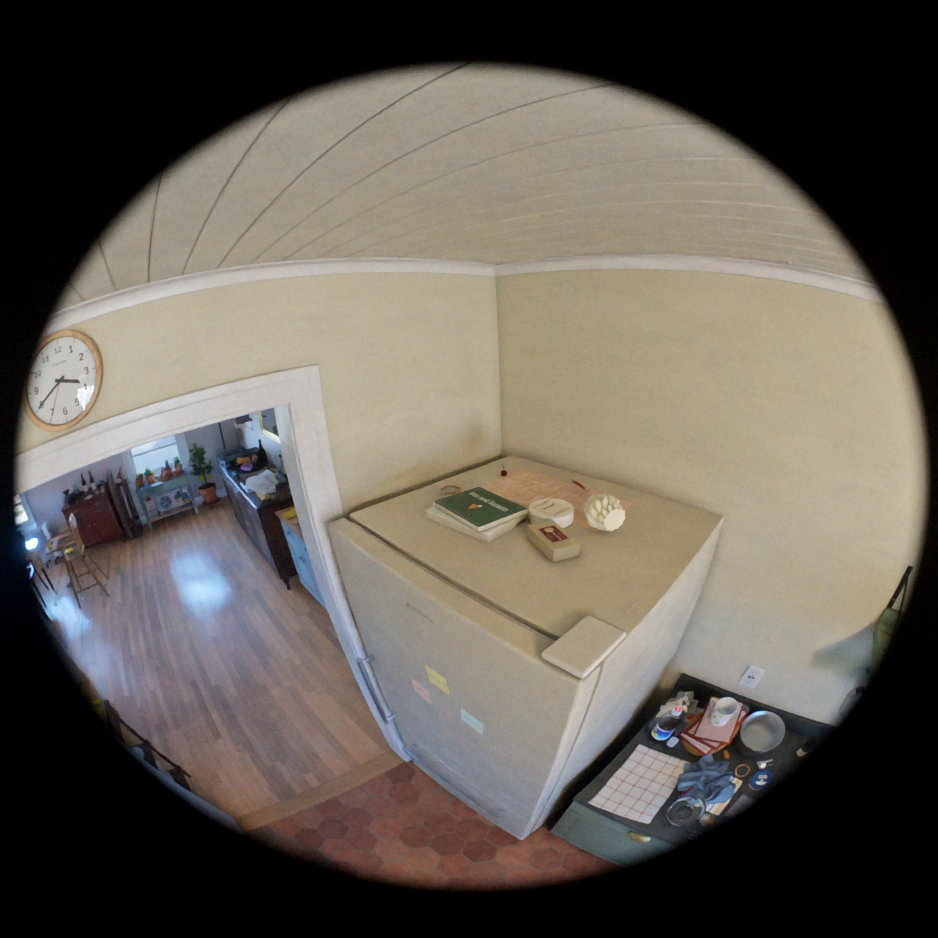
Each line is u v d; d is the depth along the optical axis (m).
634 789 0.834
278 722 1.926
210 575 3.434
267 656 2.497
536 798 0.801
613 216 0.540
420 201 0.479
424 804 1.457
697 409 0.958
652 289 0.919
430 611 0.764
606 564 0.804
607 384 1.136
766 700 0.949
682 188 0.341
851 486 0.671
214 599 3.080
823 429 0.703
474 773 1.043
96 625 2.383
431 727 1.106
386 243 0.768
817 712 0.774
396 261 0.990
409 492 1.189
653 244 0.726
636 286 0.948
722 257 0.709
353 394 1.068
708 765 0.831
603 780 0.900
